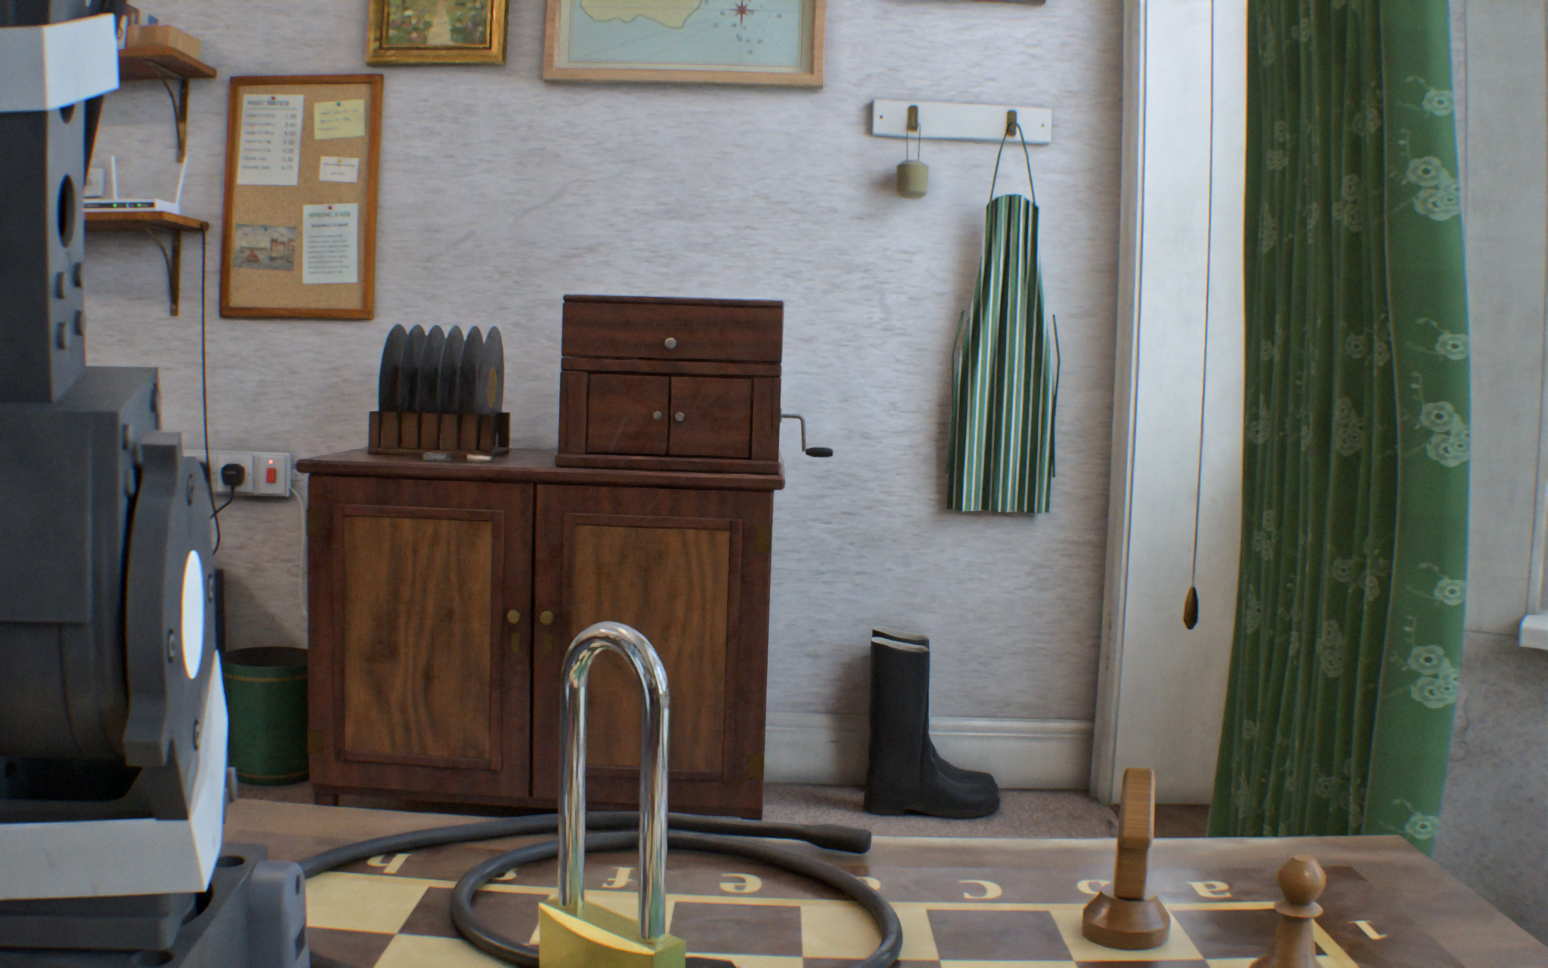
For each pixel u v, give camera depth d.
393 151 3.063
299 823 0.610
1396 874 0.577
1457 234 1.365
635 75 3.006
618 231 3.069
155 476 0.290
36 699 0.275
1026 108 3.021
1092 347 3.072
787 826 0.613
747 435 2.513
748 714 2.524
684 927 0.516
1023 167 3.046
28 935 0.302
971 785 2.956
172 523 0.286
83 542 0.271
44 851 0.296
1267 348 1.831
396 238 3.076
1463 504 1.378
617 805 2.559
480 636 2.517
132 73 2.979
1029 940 0.510
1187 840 0.630
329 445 3.112
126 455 0.284
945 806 2.902
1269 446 1.788
